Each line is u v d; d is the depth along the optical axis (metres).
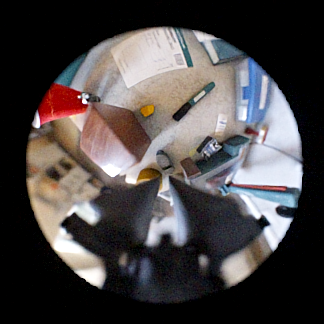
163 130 0.131
